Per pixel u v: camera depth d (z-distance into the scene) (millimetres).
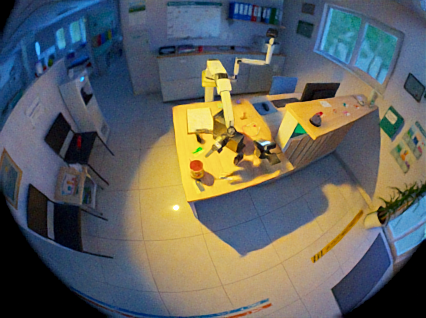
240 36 2708
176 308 336
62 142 917
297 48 2438
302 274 660
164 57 2055
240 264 844
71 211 541
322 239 956
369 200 1143
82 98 1208
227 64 2491
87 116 1342
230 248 982
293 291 501
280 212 1292
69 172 843
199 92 2668
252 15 2237
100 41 2935
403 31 552
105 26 3335
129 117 2216
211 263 842
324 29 1823
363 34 1189
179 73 2314
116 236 832
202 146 1051
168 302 384
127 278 481
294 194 1461
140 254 769
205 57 2288
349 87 1587
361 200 1236
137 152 1723
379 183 1057
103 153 1583
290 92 1966
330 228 1043
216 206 1335
